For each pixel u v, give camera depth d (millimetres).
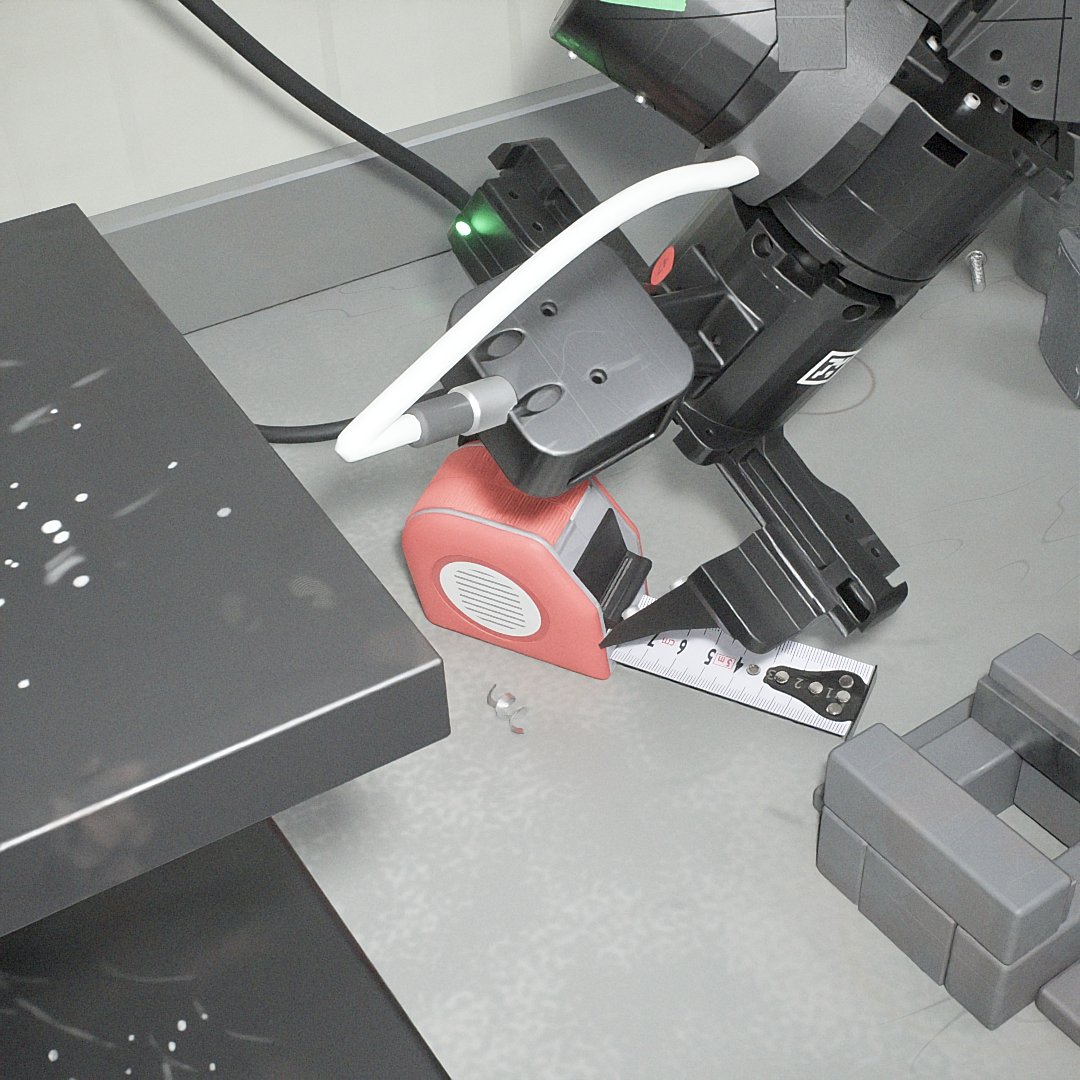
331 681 219
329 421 639
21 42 609
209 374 281
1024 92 330
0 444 267
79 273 312
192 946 404
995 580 547
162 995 393
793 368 403
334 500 598
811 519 426
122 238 654
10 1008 392
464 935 440
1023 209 691
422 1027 417
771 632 423
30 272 313
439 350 328
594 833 466
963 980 409
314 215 695
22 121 626
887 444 611
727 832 464
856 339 399
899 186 358
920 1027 411
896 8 342
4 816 202
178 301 683
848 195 364
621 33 348
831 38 336
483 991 425
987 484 589
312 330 694
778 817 468
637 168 775
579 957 432
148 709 216
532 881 453
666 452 613
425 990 426
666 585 552
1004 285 700
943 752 448
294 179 681
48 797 204
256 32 656
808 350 398
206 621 230
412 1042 380
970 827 398
